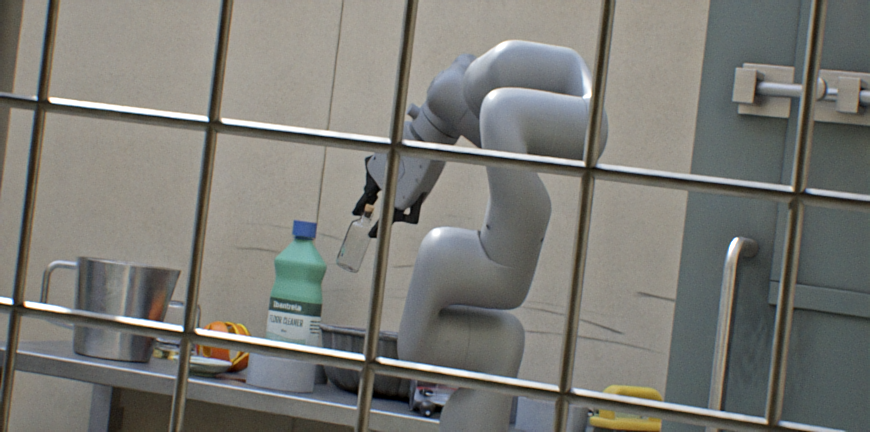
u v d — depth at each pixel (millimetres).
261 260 3613
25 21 3798
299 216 3595
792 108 1967
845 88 1917
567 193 3438
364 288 3547
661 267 3377
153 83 3704
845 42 1952
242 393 3045
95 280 3231
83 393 3713
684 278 2009
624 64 3419
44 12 3786
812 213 1954
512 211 2526
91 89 3744
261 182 3622
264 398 3033
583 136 2547
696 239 2006
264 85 3632
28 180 509
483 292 2569
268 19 3637
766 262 1972
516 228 2535
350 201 3565
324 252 3575
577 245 462
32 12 3794
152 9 3713
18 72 3797
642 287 3386
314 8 3609
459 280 2555
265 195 3618
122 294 3228
